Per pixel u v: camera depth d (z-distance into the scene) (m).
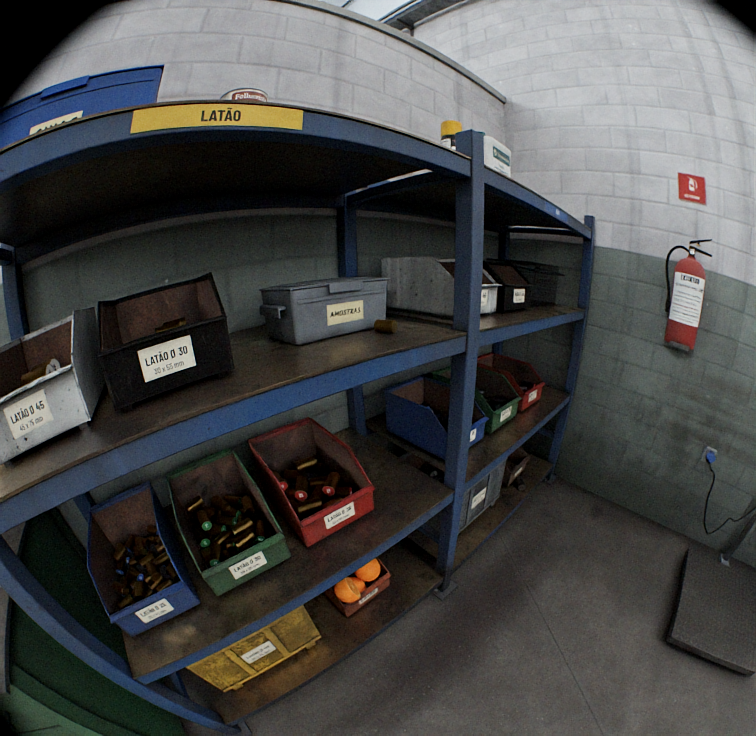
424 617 1.115
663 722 0.481
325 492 0.821
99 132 0.115
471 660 0.929
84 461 0.242
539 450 1.984
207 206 0.588
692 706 0.476
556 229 1.340
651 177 0.905
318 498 0.763
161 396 0.399
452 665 0.915
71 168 0.152
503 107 1.220
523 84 1.056
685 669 0.642
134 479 0.699
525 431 1.253
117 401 0.327
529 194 0.731
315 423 0.953
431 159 0.467
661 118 0.683
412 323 0.809
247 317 0.846
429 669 0.903
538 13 0.641
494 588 1.231
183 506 0.719
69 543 0.481
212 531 0.674
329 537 0.764
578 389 1.655
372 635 0.920
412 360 0.623
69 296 0.419
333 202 0.844
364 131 0.359
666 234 0.990
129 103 0.158
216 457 0.769
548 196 1.346
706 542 1.198
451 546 1.082
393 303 0.981
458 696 0.796
